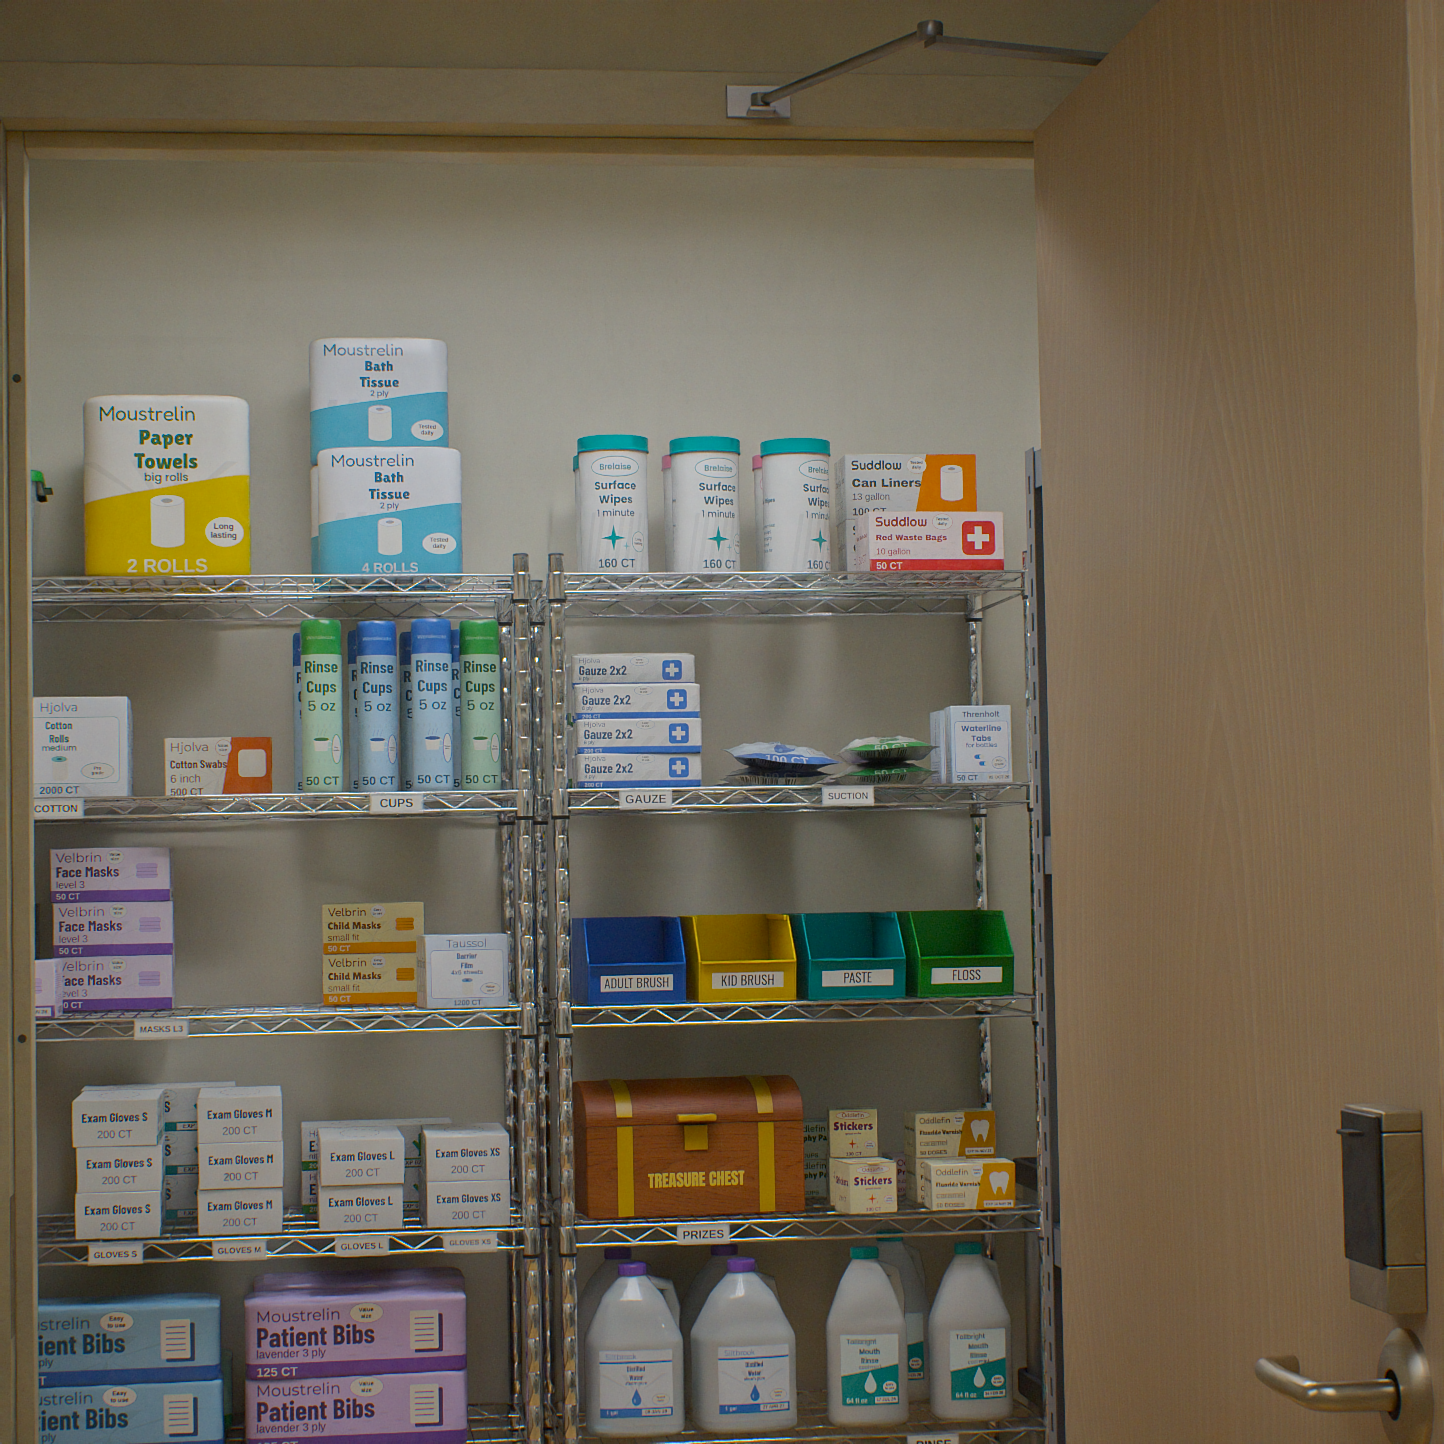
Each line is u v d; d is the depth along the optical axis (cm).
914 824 527.4
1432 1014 192.9
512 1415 501.3
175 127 288.0
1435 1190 192.8
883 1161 483.1
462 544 484.4
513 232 523.9
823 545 491.2
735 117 291.2
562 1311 470.9
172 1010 497.8
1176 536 248.0
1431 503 193.8
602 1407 475.4
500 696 516.5
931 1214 478.6
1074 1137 283.5
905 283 532.1
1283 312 220.3
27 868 284.5
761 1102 486.4
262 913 512.6
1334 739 210.6
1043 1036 344.1
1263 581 225.7
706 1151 484.0
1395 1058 199.6
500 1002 476.7
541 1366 470.3
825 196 531.1
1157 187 252.2
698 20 292.9
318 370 497.8
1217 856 238.0
